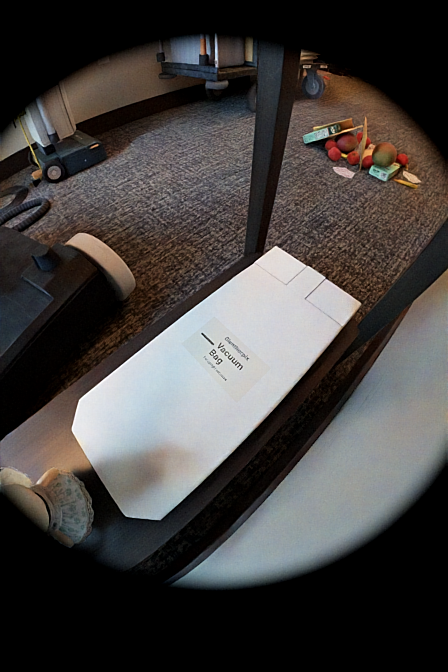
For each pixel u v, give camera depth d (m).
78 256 0.492
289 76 0.259
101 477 0.282
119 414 0.321
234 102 1.576
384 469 0.164
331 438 0.337
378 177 1.010
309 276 0.431
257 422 0.309
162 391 0.335
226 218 0.863
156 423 0.314
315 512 0.198
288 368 0.343
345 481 0.201
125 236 0.828
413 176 1.041
